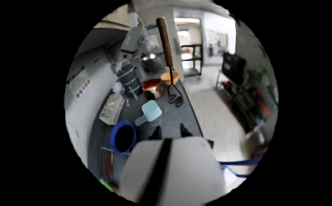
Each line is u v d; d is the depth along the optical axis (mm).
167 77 509
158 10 462
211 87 1730
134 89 443
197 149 64
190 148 68
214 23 1154
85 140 147
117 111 386
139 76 575
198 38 4487
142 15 488
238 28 394
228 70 1108
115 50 460
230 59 920
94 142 205
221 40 2454
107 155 201
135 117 367
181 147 72
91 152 143
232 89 1278
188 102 374
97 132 264
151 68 518
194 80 2051
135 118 363
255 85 722
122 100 458
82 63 152
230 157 619
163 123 319
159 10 465
